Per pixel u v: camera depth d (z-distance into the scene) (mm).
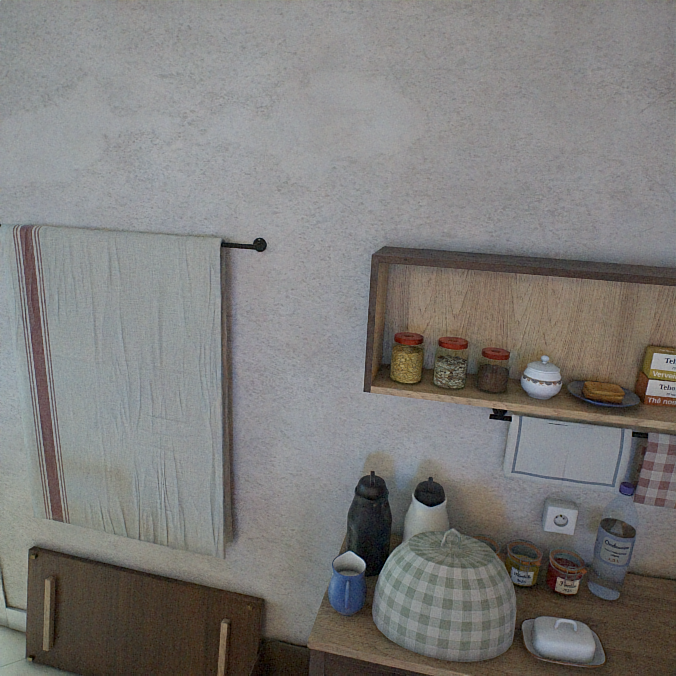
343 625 1256
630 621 1297
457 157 1317
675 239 1254
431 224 1372
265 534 1736
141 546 1870
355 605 1262
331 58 1324
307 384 1565
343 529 1664
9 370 1804
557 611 1324
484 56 1247
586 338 1340
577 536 1498
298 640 1820
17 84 1531
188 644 1840
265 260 1497
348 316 1485
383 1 1265
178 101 1438
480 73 1258
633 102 1202
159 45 1410
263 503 1706
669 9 1140
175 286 1494
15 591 2087
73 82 1491
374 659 1181
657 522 1436
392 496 1596
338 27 1302
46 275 1582
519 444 1385
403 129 1329
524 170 1291
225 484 1655
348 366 1522
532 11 1201
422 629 1167
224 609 1805
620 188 1253
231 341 1585
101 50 1449
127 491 1717
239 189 1462
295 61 1345
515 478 1416
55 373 1666
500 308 1369
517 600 1357
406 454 1551
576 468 1368
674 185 1226
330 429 1585
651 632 1264
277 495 1686
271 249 1485
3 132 1581
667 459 1313
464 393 1288
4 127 1576
